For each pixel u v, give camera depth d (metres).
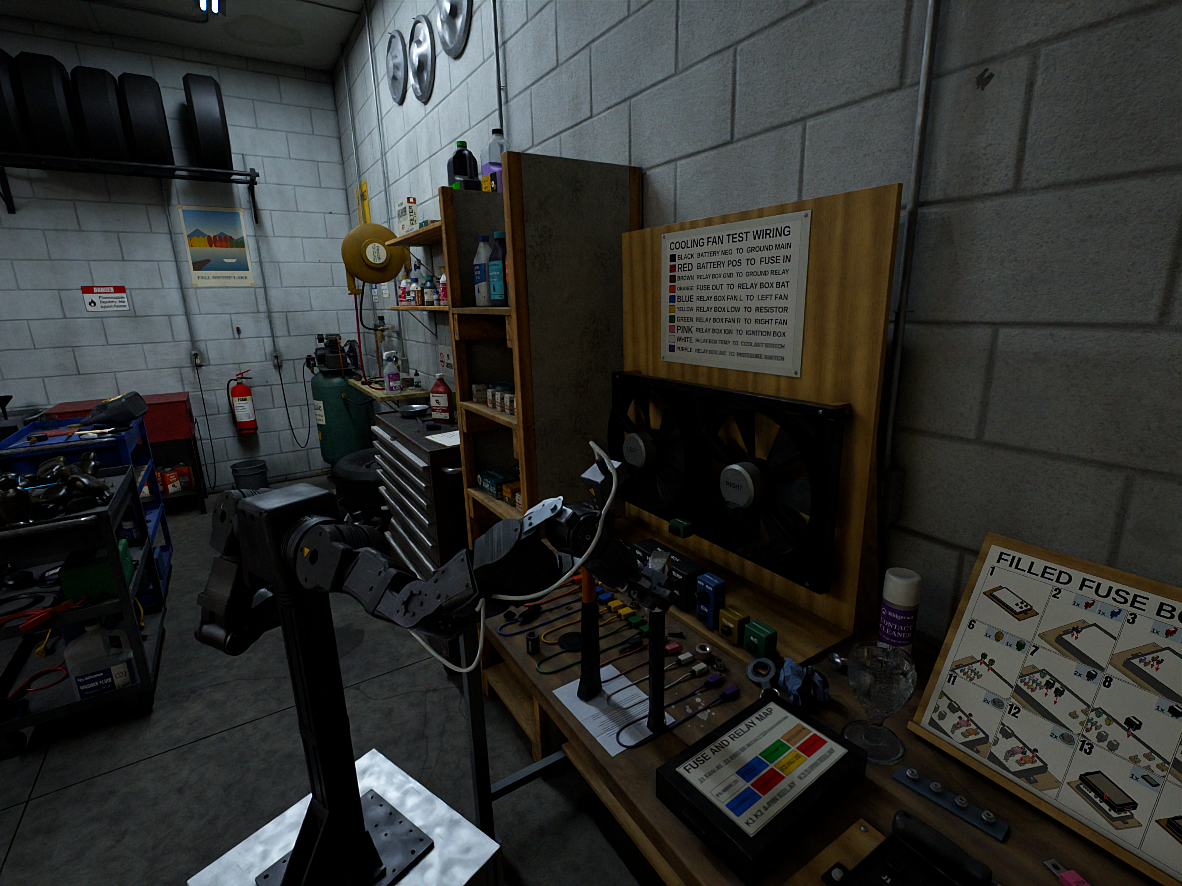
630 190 1.605
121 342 4.282
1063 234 0.845
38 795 1.856
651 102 1.545
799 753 0.779
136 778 1.913
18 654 2.371
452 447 2.130
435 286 2.908
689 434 1.313
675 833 0.718
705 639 1.120
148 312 4.334
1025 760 0.760
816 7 1.113
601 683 0.999
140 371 4.378
